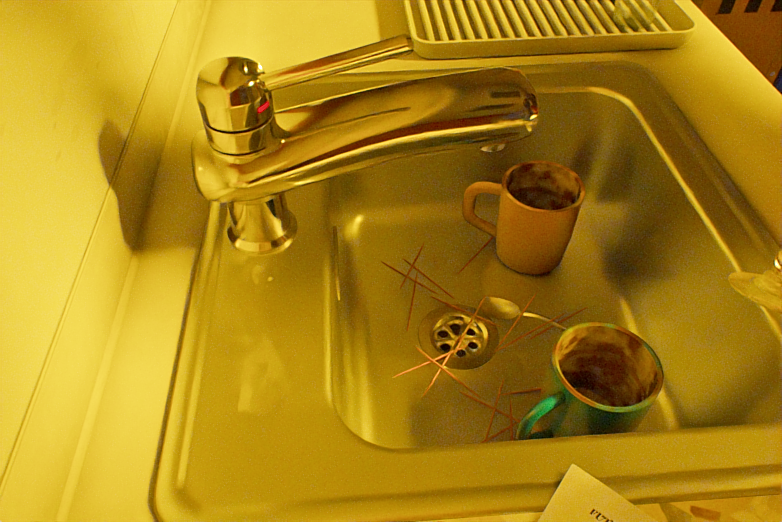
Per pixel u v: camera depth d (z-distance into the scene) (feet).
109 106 1.460
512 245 2.100
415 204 2.372
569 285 2.142
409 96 1.375
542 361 1.927
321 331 1.379
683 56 2.220
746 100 2.017
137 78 1.666
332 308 1.468
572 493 1.107
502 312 2.055
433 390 1.860
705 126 1.918
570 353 1.705
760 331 1.430
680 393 1.764
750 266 1.502
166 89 1.905
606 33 2.258
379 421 1.790
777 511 1.097
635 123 1.992
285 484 1.138
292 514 1.090
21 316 1.029
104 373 1.313
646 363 1.594
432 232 2.332
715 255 1.591
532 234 2.020
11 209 1.017
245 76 1.251
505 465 1.159
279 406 1.250
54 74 1.194
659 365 1.540
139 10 1.715
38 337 1.080
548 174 2.141
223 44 2.319
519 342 1.978
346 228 2.287
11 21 1.050
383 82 2.108
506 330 2.012
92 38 1.384
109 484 1.147
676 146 1.839
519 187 2.181
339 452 1.180
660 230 1.856
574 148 2.249
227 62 1.276
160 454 1.187
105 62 1.451
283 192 1.508
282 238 1.555
